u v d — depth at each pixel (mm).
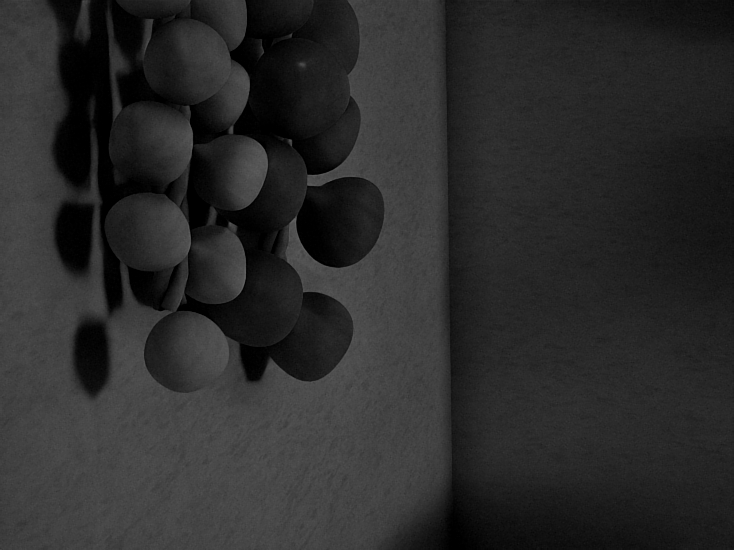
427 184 1598
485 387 1690
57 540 922
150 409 1030
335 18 1098
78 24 927
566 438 1670
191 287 977
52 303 908
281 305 1035
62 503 926
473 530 1720
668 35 1571
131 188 996
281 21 1016
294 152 1041
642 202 1605
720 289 1593
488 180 1653
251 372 1186
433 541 1657
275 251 1100
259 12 1010
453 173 1664
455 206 1669
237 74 960
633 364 1634
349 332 1155
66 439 928
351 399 1400
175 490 1069
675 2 1564
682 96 1576
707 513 1633
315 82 1016
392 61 1481
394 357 1513
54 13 901
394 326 1510
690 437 1627
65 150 917
